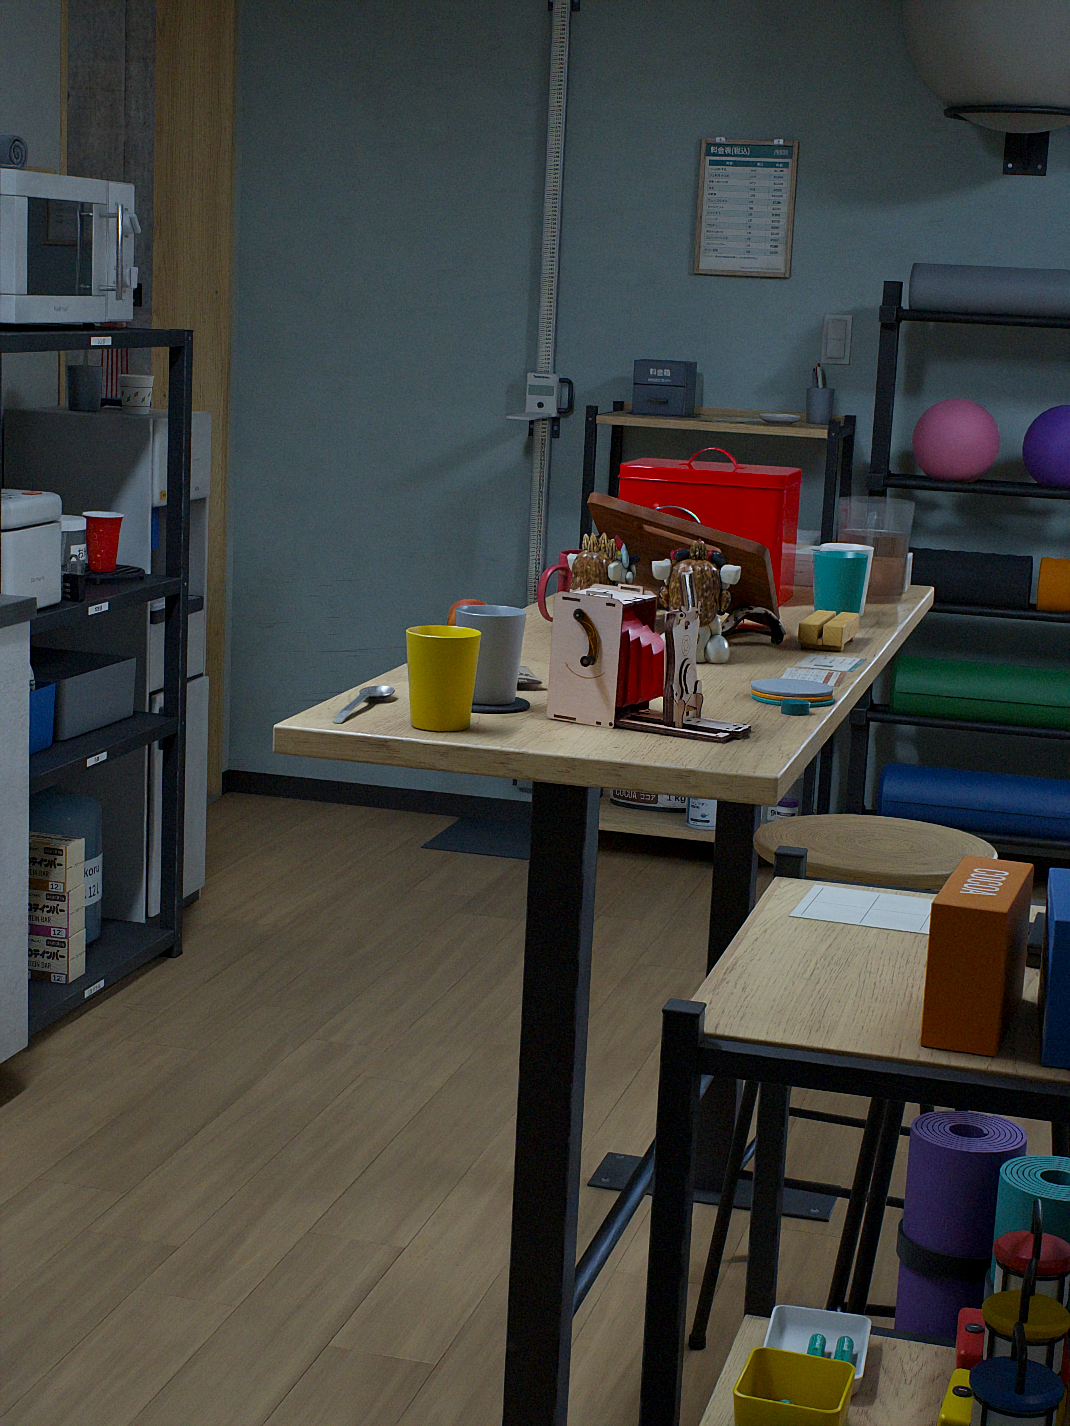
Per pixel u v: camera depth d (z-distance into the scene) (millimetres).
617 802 5695
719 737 2228
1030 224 5310
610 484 5650
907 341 5428
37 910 4208
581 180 5569
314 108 5715
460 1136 3729
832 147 5399
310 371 5834
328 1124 3754
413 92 5642
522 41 5550
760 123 5433
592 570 2722
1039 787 5262
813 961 1691
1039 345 5350
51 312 3940
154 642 4643
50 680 4204
